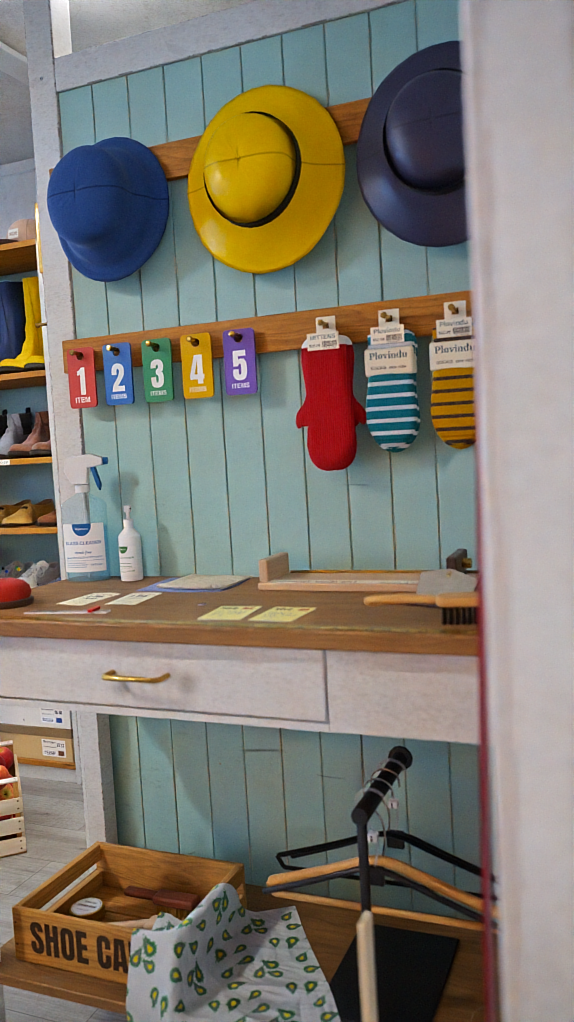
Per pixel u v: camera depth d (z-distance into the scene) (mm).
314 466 1604
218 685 1237
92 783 1798
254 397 1640
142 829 1830
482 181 496
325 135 1487
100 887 1710
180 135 1652
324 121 1494
